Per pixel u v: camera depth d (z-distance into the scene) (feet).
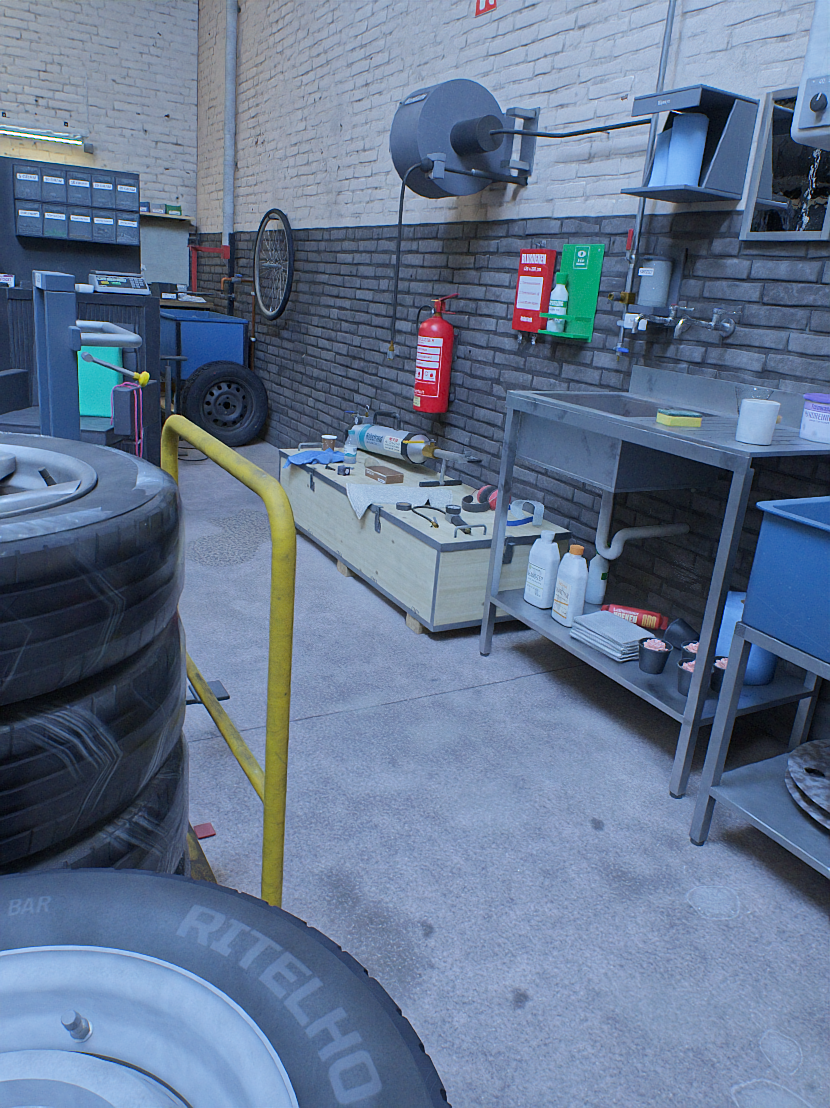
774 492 7.578
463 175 10.235
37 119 20.522
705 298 8.083
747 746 7.586
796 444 6.295
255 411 18.507
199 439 3.829
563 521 10.229
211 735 7.030
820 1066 4.370
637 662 7.438
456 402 12.141
